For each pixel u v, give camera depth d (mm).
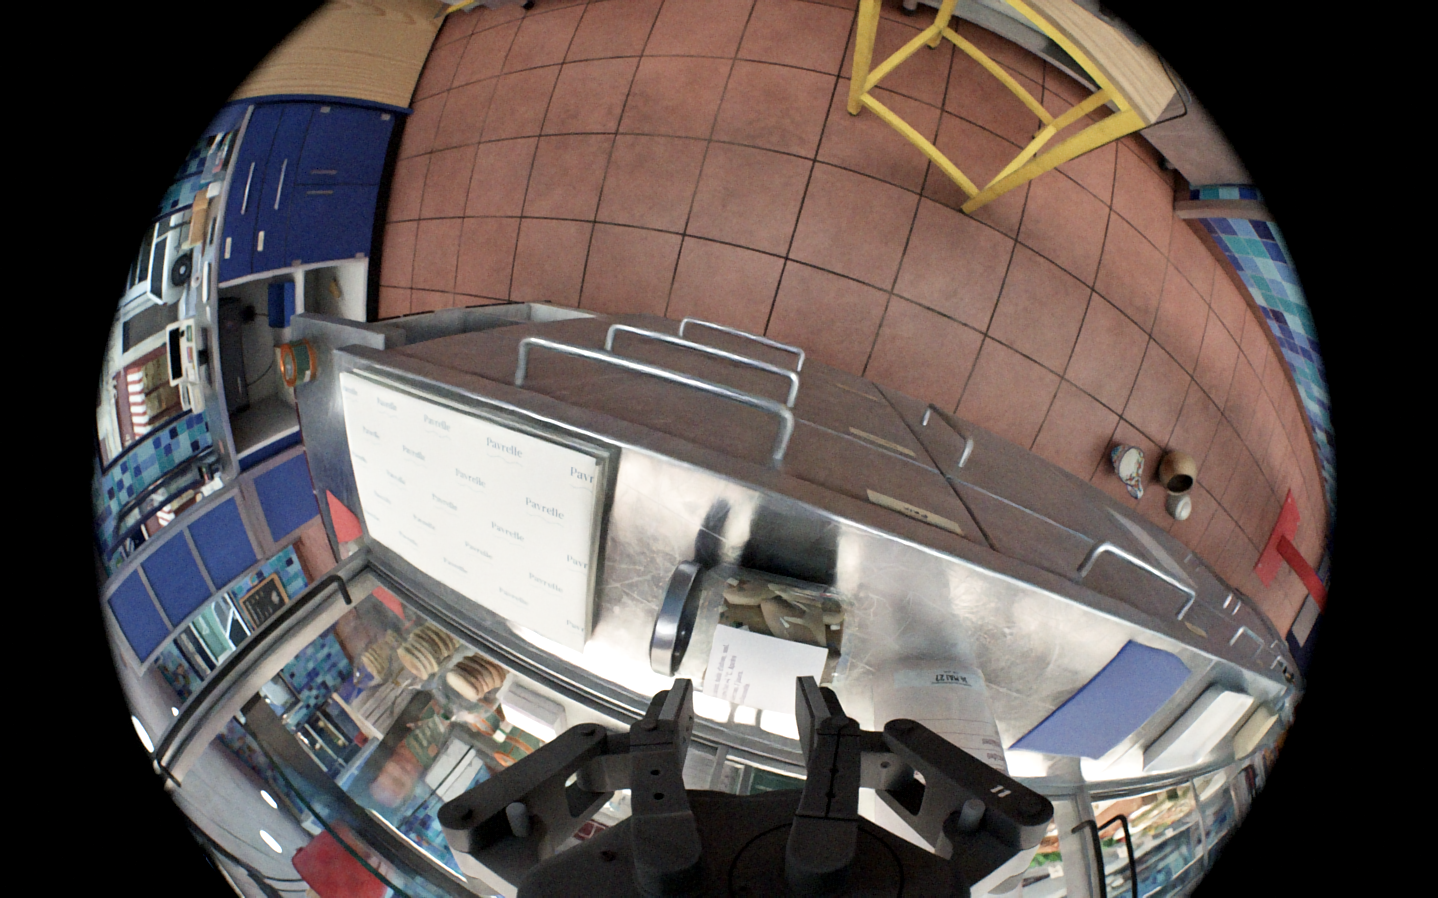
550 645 357
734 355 444
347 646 3732
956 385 980
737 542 250
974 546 237
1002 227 750
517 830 61
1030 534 317
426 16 498
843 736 96
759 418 381
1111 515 578
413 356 322
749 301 1032
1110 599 222
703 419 337
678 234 989
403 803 541
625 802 773
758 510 236
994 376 935
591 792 95
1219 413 639
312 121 459
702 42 683
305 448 505
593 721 555
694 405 365
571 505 247
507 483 254
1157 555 456
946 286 874
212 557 666
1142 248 584
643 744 97
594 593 304
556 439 245
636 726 107
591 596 301
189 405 571
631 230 1009
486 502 268
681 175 907
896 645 256
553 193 993
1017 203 701
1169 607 266
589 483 236
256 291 867
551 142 911
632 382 385
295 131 420
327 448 475
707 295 1051
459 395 256
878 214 840
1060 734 260
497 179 994
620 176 937
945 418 527
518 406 249
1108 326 746
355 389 262
